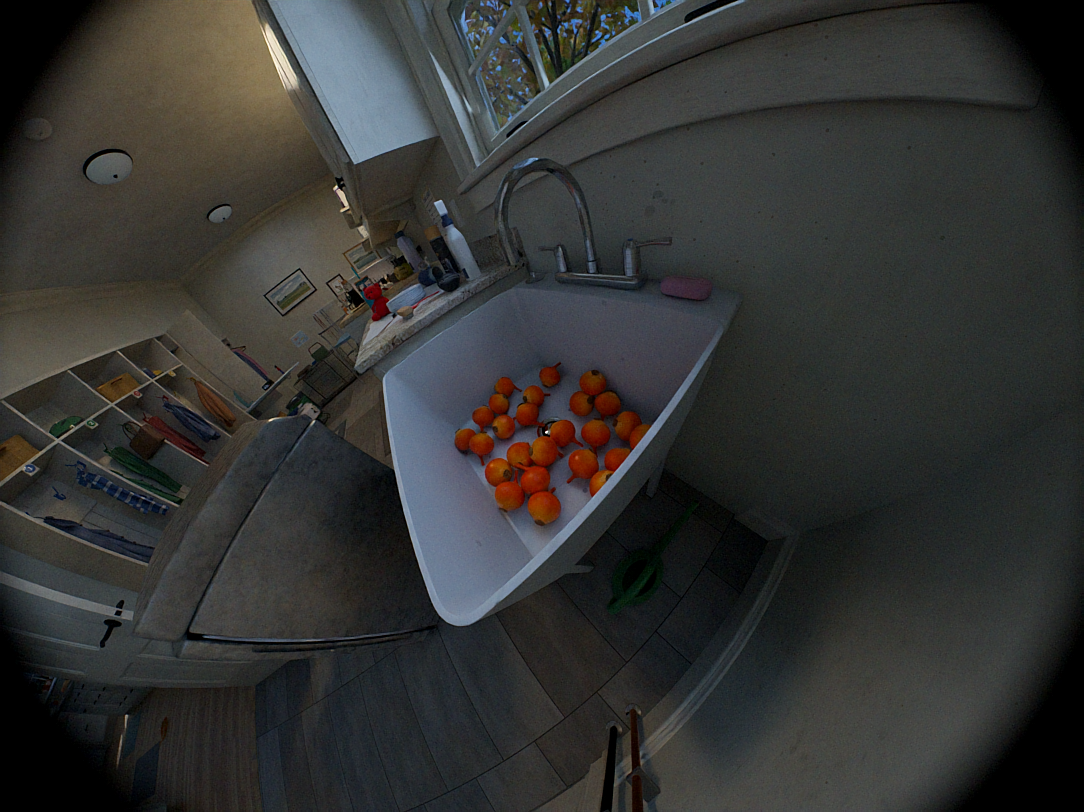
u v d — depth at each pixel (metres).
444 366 0.616
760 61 0.081
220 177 0.813
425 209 0.975
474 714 0.426
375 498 0.595
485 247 0.782
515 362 0.771
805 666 0.153
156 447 0.577
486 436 0.593
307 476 0.420
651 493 0.796
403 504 0.220
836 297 0.180
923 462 0.132
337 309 3.038
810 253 0.181
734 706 0.196
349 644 0.371
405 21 0.209
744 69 0.096
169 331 0.952
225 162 0.742
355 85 0.280
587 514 0.161
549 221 0.503
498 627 0.651
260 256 1.955
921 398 0.123
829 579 0.239
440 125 0.452
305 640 0.283
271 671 0.483
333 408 2.792
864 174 0.087
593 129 0.260
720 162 0.194
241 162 0.873
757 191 0.186
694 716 0.243
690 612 0.515
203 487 0.284
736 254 0.262
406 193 0.904
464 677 0.529
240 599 0.202
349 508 0.508
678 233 0.311
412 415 0.491
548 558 0.149
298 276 2.431
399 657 0.601
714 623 0.463
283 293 2.372
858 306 0.161
